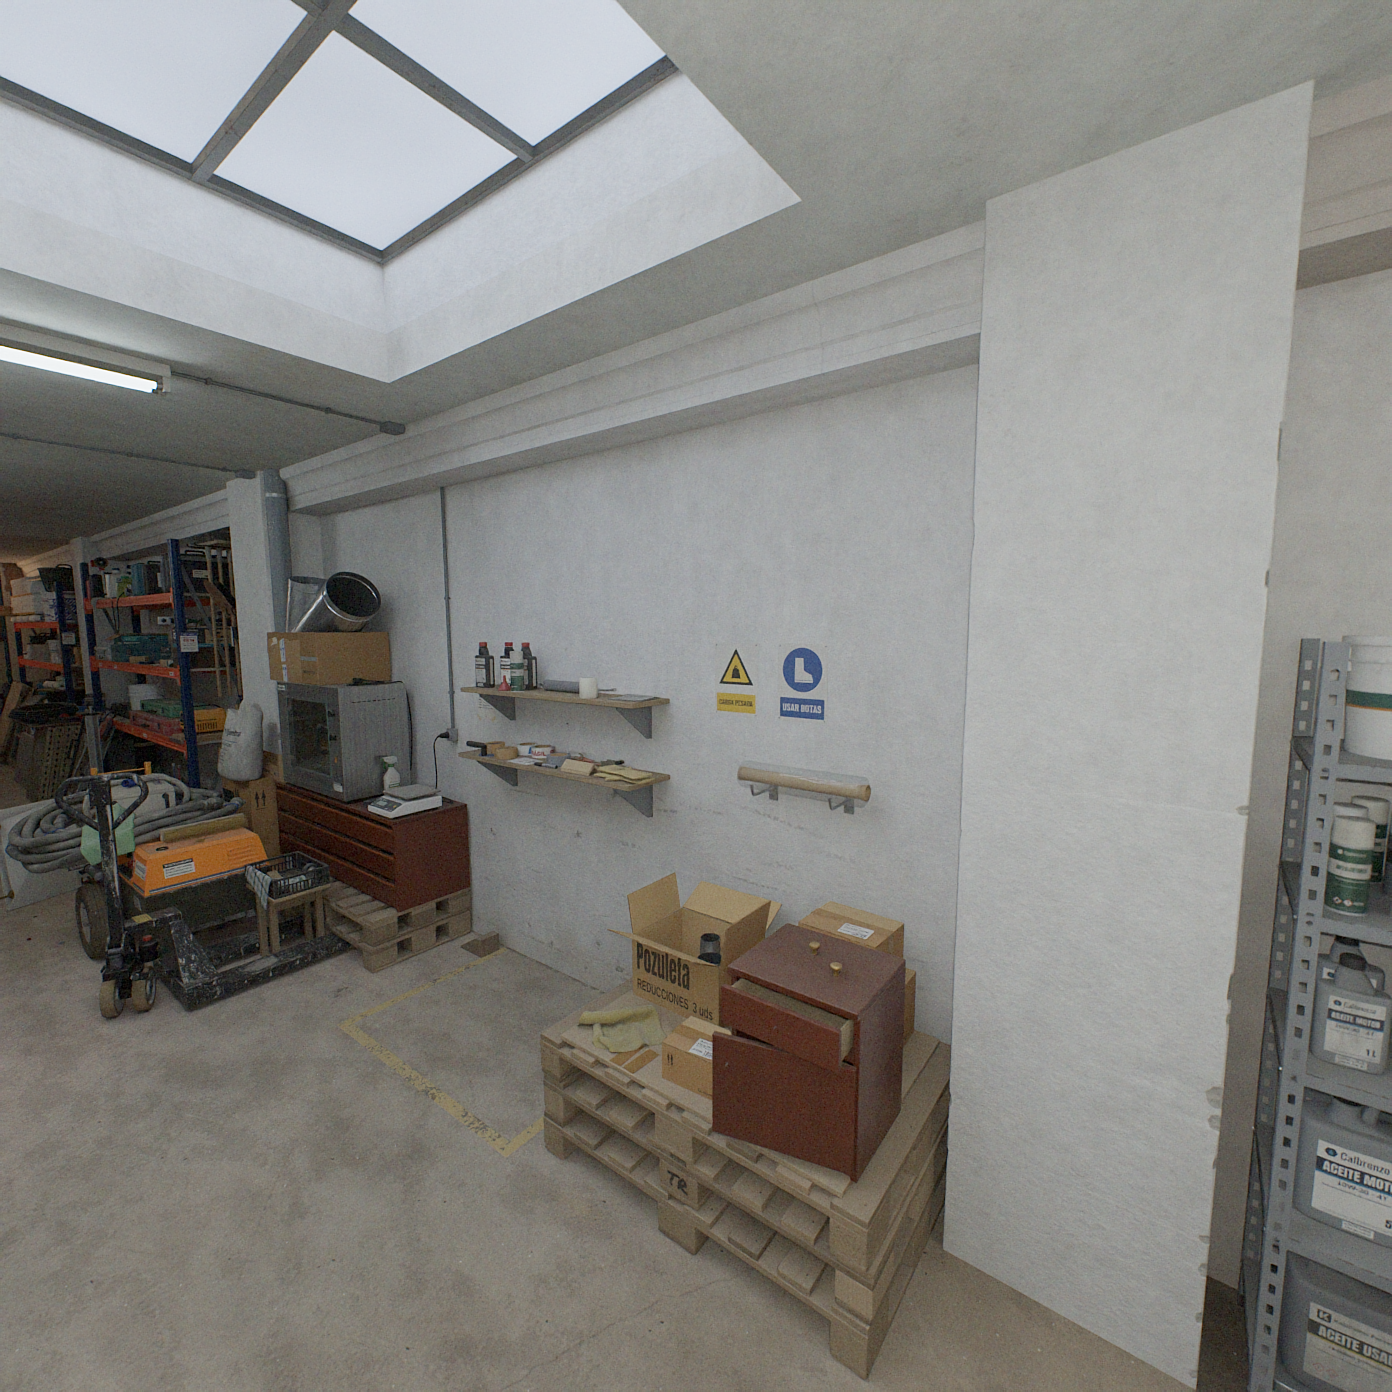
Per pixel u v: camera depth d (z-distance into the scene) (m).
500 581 3.516
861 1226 1.558
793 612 2.465
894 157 1.471
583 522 3.097
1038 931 1.700
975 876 1.785
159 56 1.801
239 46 1.771
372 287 2.742
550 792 3.421
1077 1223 1.706
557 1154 2.270
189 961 3.189
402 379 2.781
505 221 2.279
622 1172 2.071
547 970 3.514
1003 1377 1.606
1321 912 1.331
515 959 3.631
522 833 3.597
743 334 2.198
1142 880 1.552
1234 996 1.763
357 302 2.699
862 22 1.142
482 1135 2.375
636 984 2.467
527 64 1.831
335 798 3.988
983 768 1.747
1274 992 1.672
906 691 2.231
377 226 2.569
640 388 2.517
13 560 10.150
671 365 2.406
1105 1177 1.657
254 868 3.618
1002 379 1.637
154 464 4.215
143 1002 3.096
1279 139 1.301
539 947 3.595
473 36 1.743
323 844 4.066
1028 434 1.613
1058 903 1.666
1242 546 1.389
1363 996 1.361
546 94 1.934
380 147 2.146
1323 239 1.377
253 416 3.263
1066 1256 1.730
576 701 2.883
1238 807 1.432
